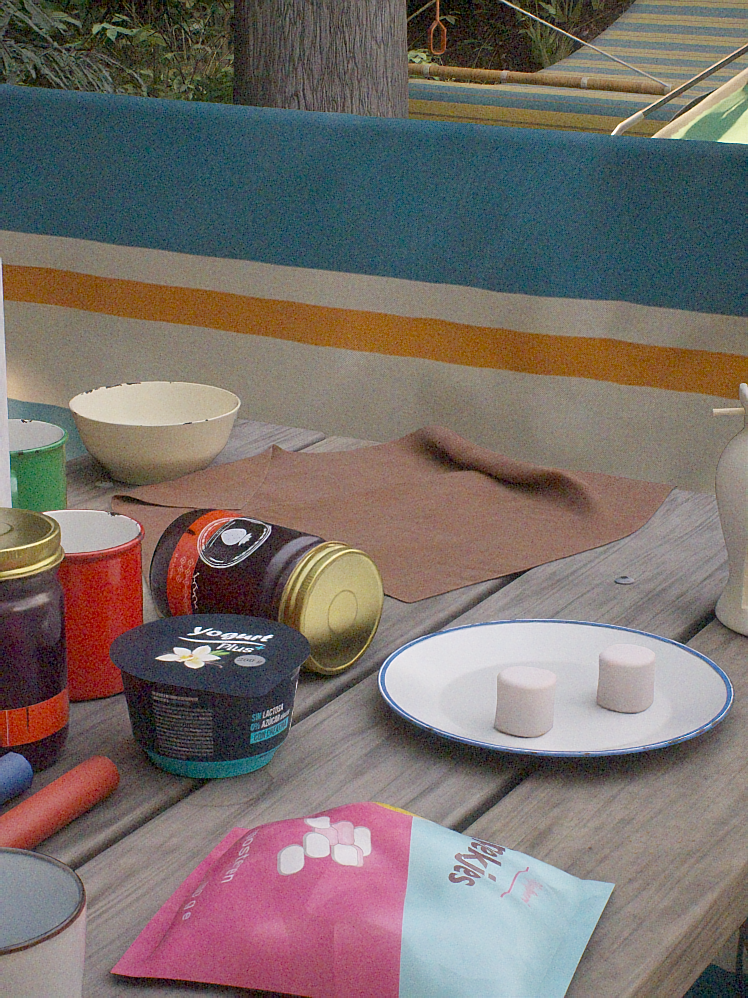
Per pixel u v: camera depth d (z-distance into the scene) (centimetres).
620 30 694.4
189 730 110.3
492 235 192.1
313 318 202.6
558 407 192.8
